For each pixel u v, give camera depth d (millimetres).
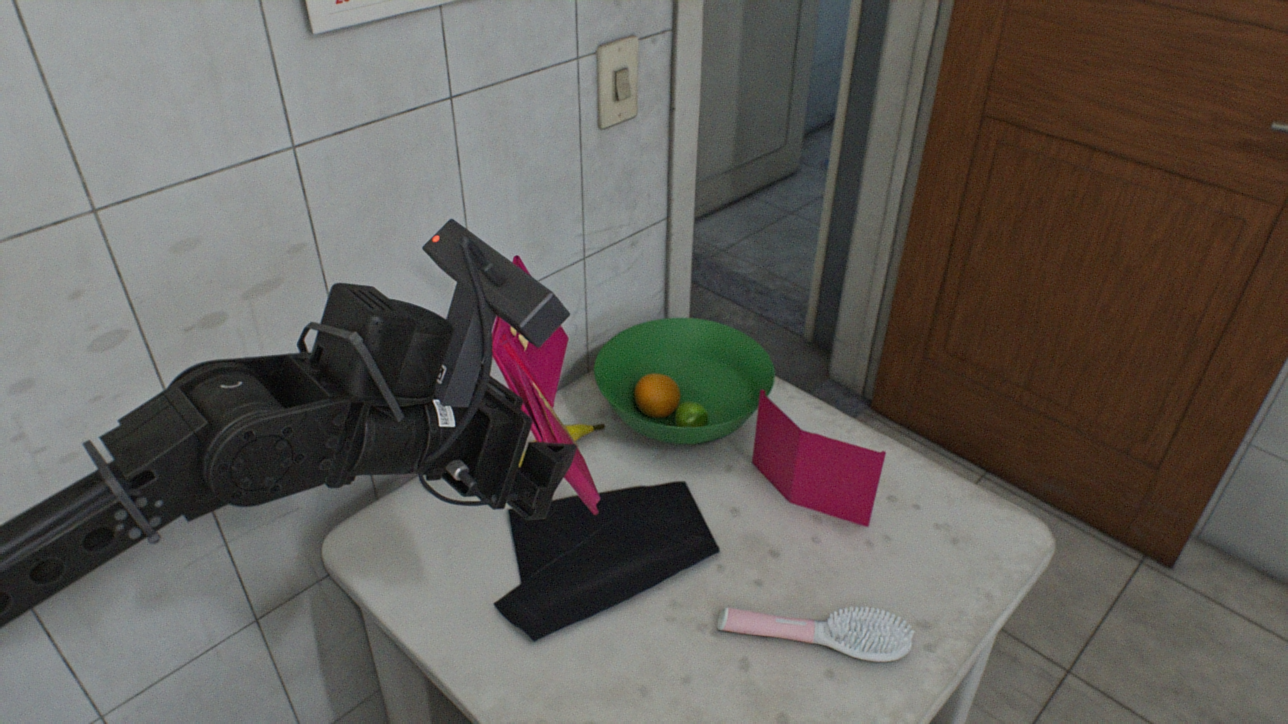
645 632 1037
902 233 2192
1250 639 1875
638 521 1162
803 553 1135
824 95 3974
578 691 974
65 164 780
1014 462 2199
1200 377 1792
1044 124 1793
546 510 625
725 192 3374
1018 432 2154
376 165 1012
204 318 939
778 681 987
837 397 2506
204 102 845
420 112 1025
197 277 914
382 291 1095
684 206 1450
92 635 1002
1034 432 2122
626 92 1233
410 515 1178
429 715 1375
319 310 1040
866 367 2450
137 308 882
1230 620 1914
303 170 950
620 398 1330
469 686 977
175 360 935
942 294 2144
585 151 1247
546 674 991
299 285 1006
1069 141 1777
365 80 957
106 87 778
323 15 879
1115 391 1933
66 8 730
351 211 1014
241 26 839
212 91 846
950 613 1063
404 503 1195
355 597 1083
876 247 2264
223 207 903
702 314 2834
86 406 886
